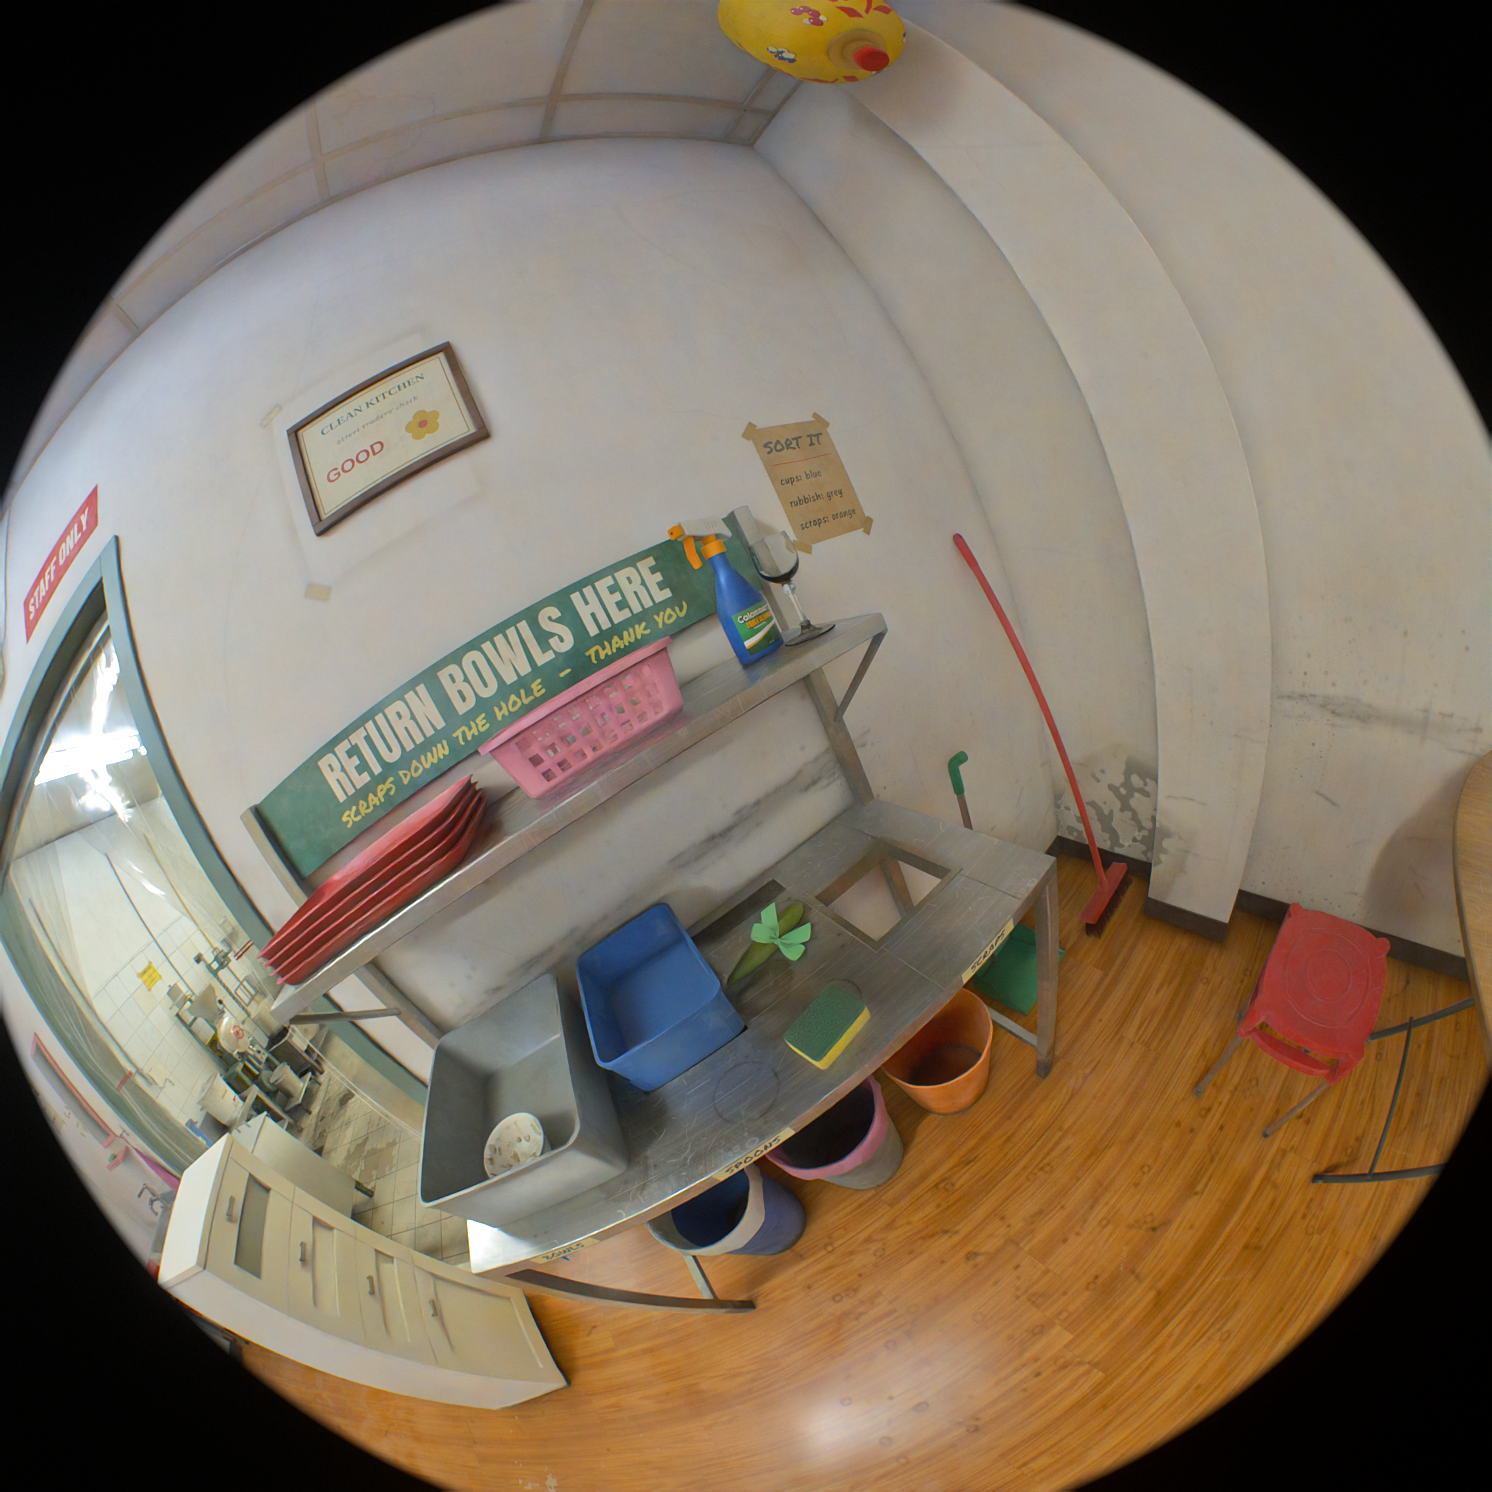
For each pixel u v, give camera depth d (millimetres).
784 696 851
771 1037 520
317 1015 351
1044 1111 756
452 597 565
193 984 1267
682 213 533
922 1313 410
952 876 632
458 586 566
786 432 764
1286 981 350
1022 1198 581
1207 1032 630
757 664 600
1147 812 1069
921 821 790
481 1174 389
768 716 841
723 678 620
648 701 503
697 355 654
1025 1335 251
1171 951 895
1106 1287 260
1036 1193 574
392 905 355
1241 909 809
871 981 537
